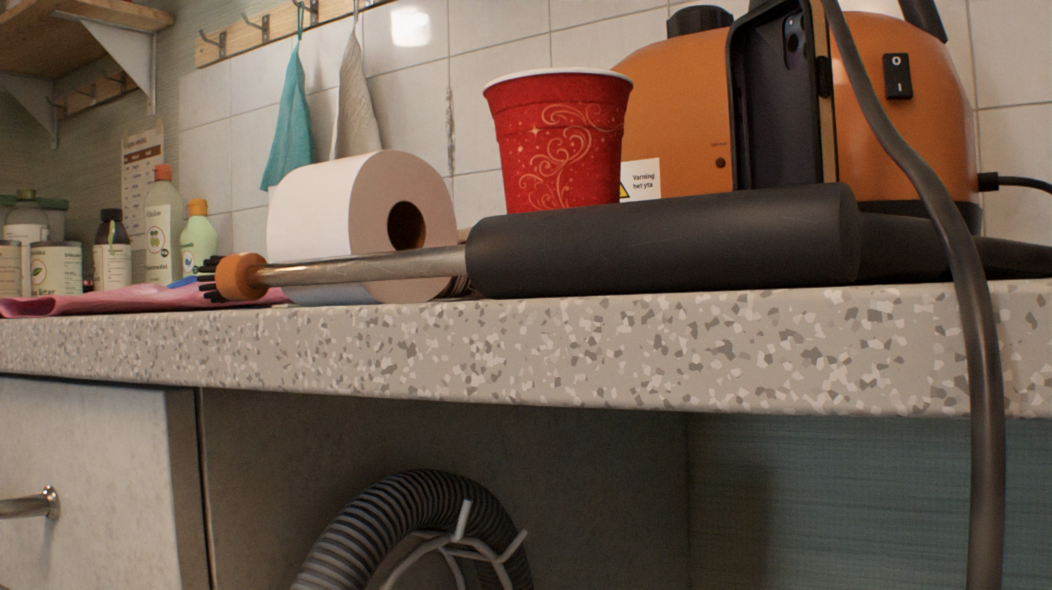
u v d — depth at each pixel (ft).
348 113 3.445
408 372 0.847
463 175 3.340
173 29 4.503
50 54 4.760
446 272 1.242
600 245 1.047
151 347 1.110
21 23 4.175
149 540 1.254
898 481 2.486
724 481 2.803
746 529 2.762
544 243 1.094
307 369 0.930
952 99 1.624
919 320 0.581
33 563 1.517
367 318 0.876
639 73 1.875
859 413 0.609
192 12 4.398
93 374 1.209
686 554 2.842
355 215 1.407
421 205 1.545
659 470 2.666
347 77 3.445
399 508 1.418
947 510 2.405
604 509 2.351
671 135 1.802
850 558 2.570
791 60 1.400
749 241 0.943
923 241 1.160
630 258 1.028
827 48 1.303
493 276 1.148
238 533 1.308
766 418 2.718
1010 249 1.309
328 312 0.910
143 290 2.035
